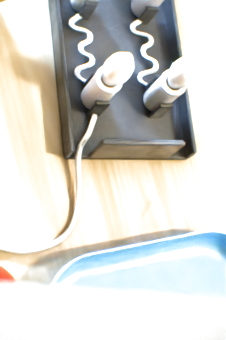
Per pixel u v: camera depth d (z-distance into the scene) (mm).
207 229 620
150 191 612
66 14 629
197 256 607
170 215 611
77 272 565
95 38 632
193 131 620
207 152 642
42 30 622
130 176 609
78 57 620
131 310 52
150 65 643
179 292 591
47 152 590
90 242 580
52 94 607
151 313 52
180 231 610
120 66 543
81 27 630
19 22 616
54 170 587
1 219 560
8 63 601
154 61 636
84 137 591
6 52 604
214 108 659
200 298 56
